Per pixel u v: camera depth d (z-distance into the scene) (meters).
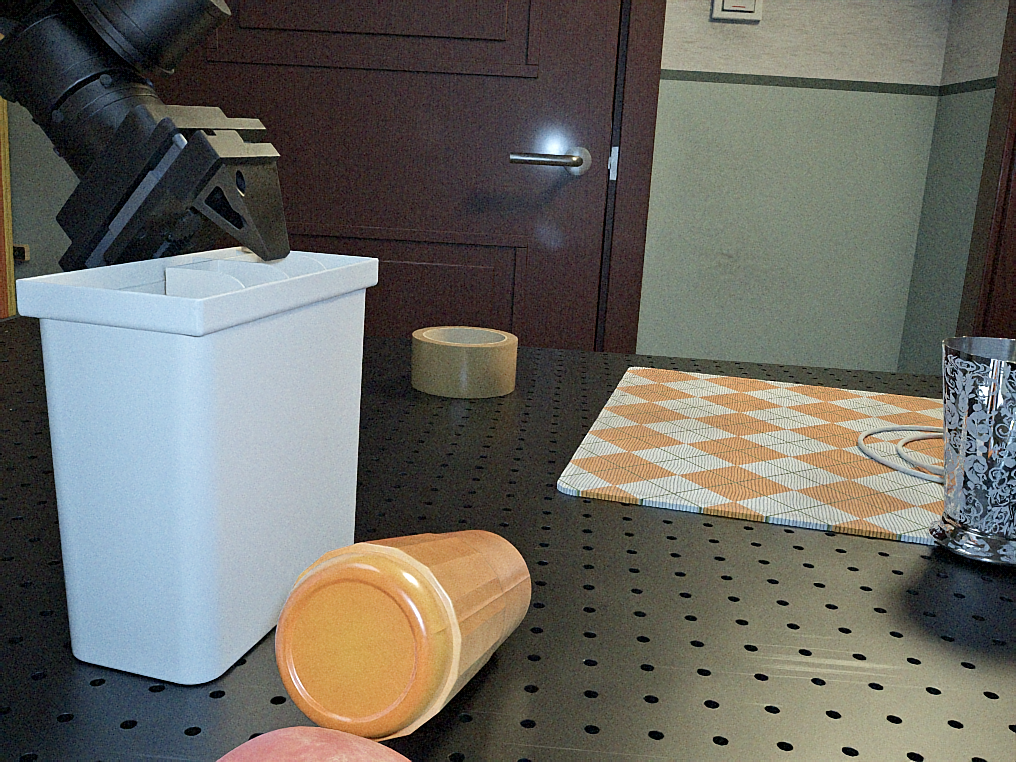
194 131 0.435
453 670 0.300
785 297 1.751
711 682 0.408
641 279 1.739
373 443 0.710
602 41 1.659
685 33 1.650
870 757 0.361
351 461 0.492
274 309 0.387
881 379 1.034
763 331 1.768
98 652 0.390
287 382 0.412
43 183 1.759
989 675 0.425
